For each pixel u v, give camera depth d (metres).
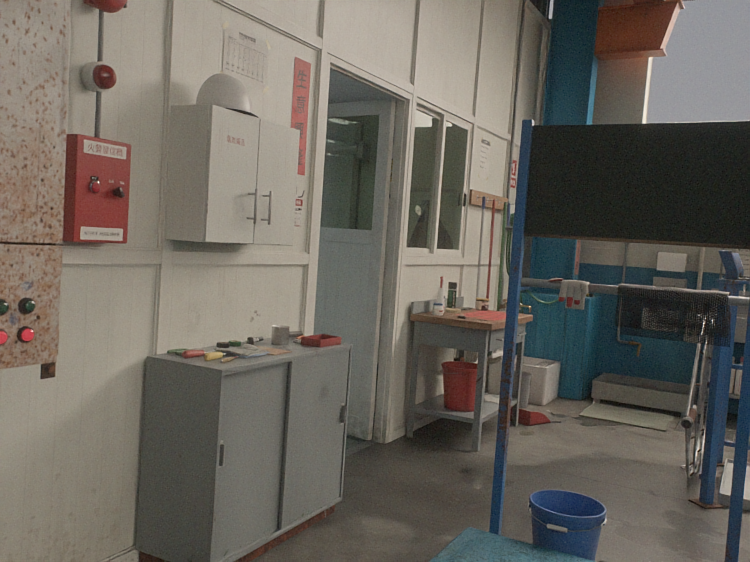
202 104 2.641
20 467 2.327
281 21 3.261
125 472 2.716
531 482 4.053
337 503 3.529
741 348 6.270
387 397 4.585
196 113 2.655
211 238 2.677
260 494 2.872
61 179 1.739
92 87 2.369
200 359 2.719
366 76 3.971
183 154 2.689
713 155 2.540
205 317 3.022
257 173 2.882
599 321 6.753
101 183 2.383
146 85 2.633
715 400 3.850
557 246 6.683
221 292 3.096
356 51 3.890
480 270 5.567
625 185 2.679
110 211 2.425
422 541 3.158
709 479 3.879
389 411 4.609
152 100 2.664
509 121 6.173
